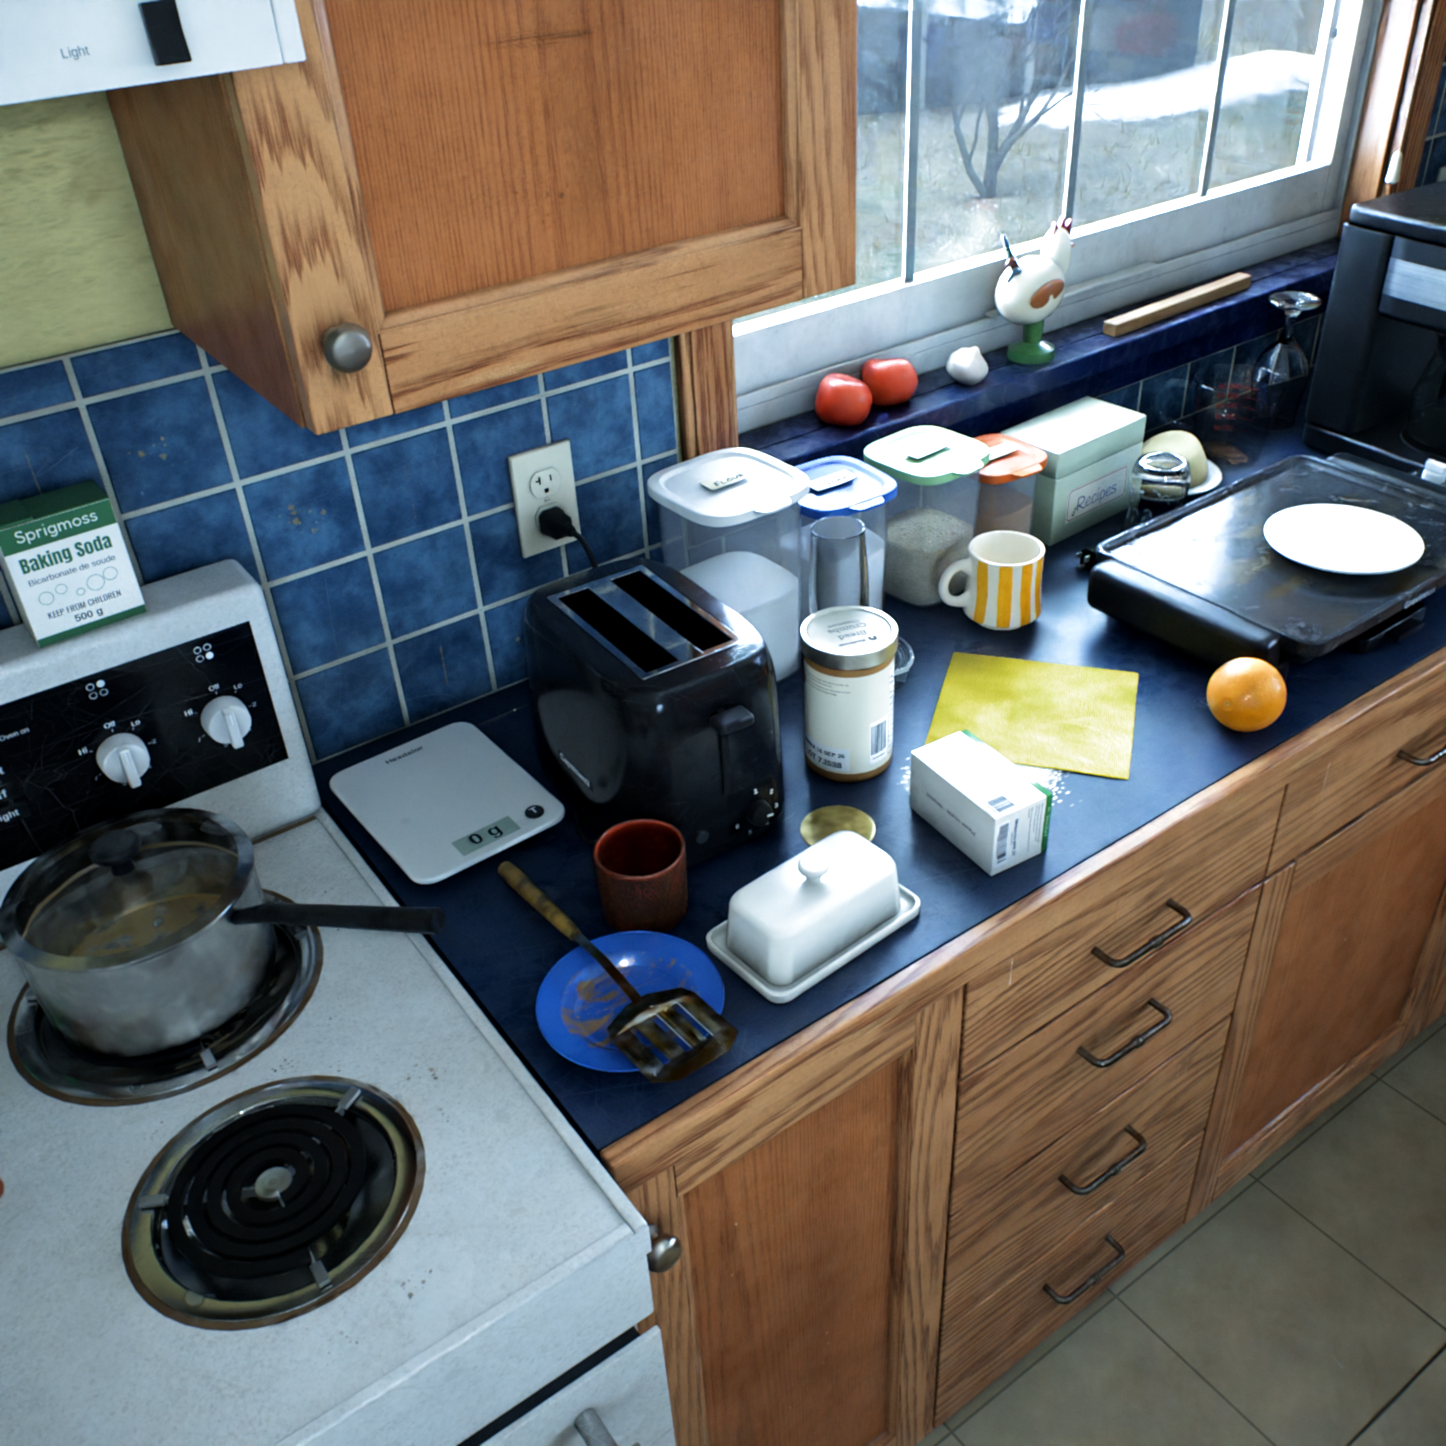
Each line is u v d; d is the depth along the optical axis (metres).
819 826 1.259
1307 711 1.375
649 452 1.457
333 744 1.385
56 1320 0.881
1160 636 1.448
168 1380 0.843
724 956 1.111
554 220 0.944
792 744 1.371
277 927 1.195
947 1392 1.563
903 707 1.416
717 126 0.987
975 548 1.536
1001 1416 1.710
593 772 1.216
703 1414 1.243
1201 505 1.626
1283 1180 1.974
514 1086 1.023
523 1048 1.054
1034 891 1.175
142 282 1.094
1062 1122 1.418
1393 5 1.936
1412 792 1.592
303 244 0.842
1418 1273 1.843
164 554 1.195
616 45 0.914
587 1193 0.941
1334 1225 1.910
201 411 1.159
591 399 1.384
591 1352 0.957
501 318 0.943
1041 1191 1.466
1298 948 1.623
